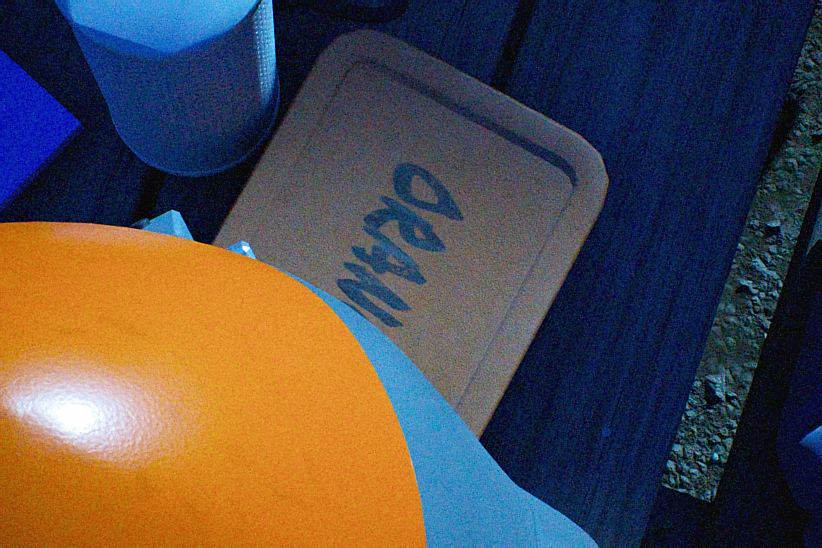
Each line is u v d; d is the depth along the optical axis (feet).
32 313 0.793
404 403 0.929
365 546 0.837
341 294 2.237
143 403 0.781
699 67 2.541
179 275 0.882
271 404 0.833
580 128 2.517
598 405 2.460
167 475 0.769
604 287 2.485
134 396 0.780
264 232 2.243
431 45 2.522
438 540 0.885
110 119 2.479
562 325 2.474
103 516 0.747
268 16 1.974
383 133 2.271
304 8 2.520
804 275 3.578
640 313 2.483
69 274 0.837
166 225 1.499
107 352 0.791
